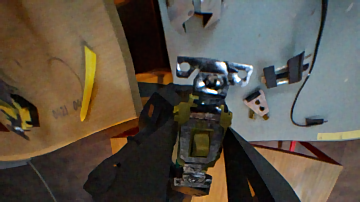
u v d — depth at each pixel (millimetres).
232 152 104
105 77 214
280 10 216
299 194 563
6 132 318
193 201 676
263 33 228
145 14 549
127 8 524
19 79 243
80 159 1417
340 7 213
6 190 2063
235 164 107
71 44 199
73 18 185
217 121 84
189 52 262
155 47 674
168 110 160
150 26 605
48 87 239
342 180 1046
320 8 214
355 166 965
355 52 229
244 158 92
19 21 203
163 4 233
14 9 199
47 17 192
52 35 200
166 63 598
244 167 92
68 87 232
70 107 253
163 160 67
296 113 291
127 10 530
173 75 296
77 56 204
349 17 216
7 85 227
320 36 221
